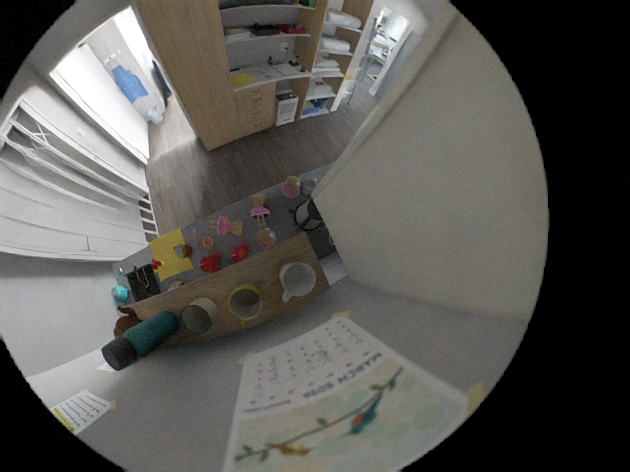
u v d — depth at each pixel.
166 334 0.335
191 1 0.296
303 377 0.165
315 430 0.062
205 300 0.418
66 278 0.456
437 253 0.126
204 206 1.945
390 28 2.296
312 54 1.083
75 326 0.361
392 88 0.102
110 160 1.272
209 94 1.196
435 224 0.123
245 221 0.993
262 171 2.029
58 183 0.609
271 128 2.169
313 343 0.245
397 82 0.092
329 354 0.193
